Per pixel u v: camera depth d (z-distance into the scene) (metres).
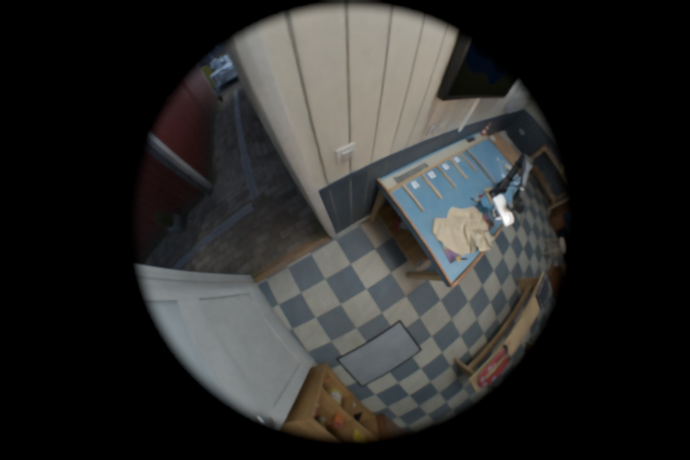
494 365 0.667
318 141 0.446
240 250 1.566
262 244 1.591
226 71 3.471
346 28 0.163
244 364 0.564
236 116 2.511
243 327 0.823
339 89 0.313
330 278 1.480
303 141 0.413
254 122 2.339
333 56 0.220
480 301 1.326
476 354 1.093
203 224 1.674
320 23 0.137
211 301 0.716
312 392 0.717
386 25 0.170
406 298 1.401
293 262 1.529
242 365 0.545
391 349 1.221
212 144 2.193
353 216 1.336
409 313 1.349
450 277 0.752
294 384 0.710
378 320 1.338
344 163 0.625
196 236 1.617
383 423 0.745
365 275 1.486
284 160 0.483
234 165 1.988
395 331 1.287
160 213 1.210
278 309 1.368
